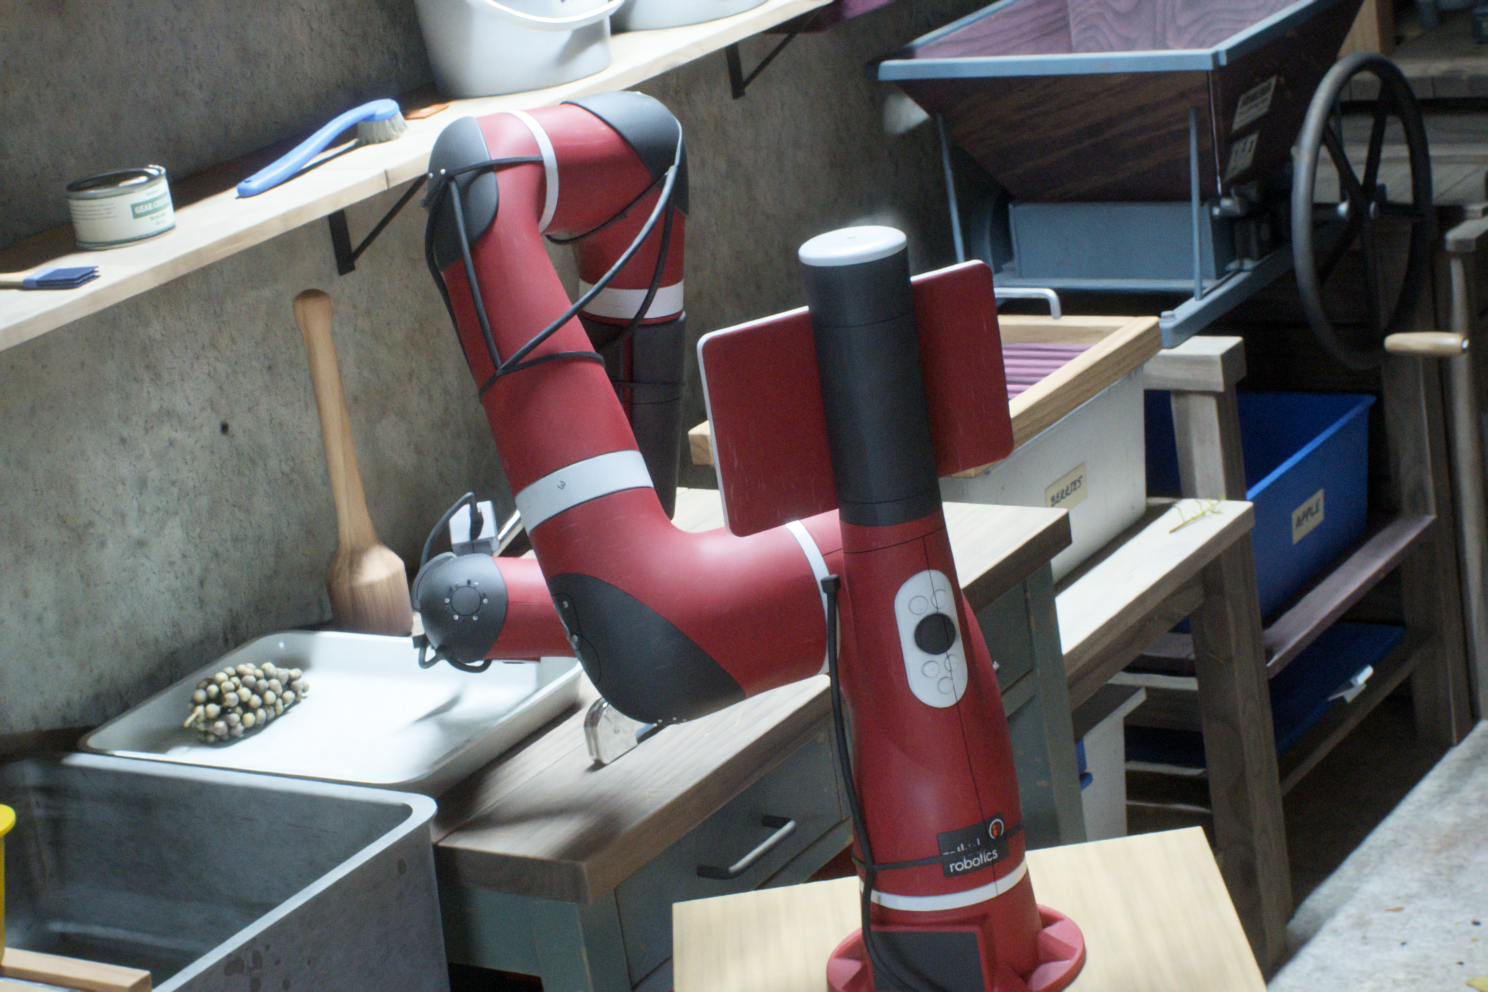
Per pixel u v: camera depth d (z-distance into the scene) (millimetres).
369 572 3355
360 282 3518
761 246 4152
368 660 3296
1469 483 4686
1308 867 4426
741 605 2561
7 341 2780
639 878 2904
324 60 3455
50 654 3170
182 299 3296
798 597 2577
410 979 2785
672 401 2810
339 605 3370
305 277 3446
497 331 2603
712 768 2942
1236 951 2643
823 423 2551
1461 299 4598
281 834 2906
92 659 3216
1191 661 4245
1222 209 4210
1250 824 4106
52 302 2830
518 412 2590
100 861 3049
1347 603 4375
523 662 2919
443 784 2966
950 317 2581
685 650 2544
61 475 3170
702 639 2548
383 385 3558
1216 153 4404
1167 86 4043
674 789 2908
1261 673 4175
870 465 2526
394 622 3375
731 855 3023
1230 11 4459
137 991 2493
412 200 3583
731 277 4100
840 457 2540
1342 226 4438
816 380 2541
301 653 3343
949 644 2563
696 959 2777
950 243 4539
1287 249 4300
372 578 3354
